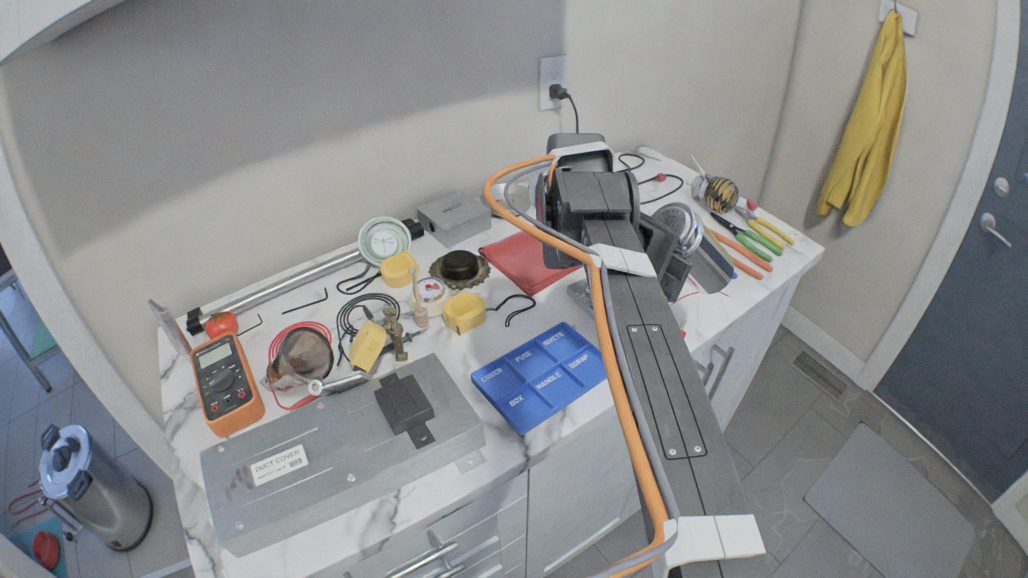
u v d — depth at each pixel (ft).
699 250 1.719
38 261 1.636
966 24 2.531
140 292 2.213
